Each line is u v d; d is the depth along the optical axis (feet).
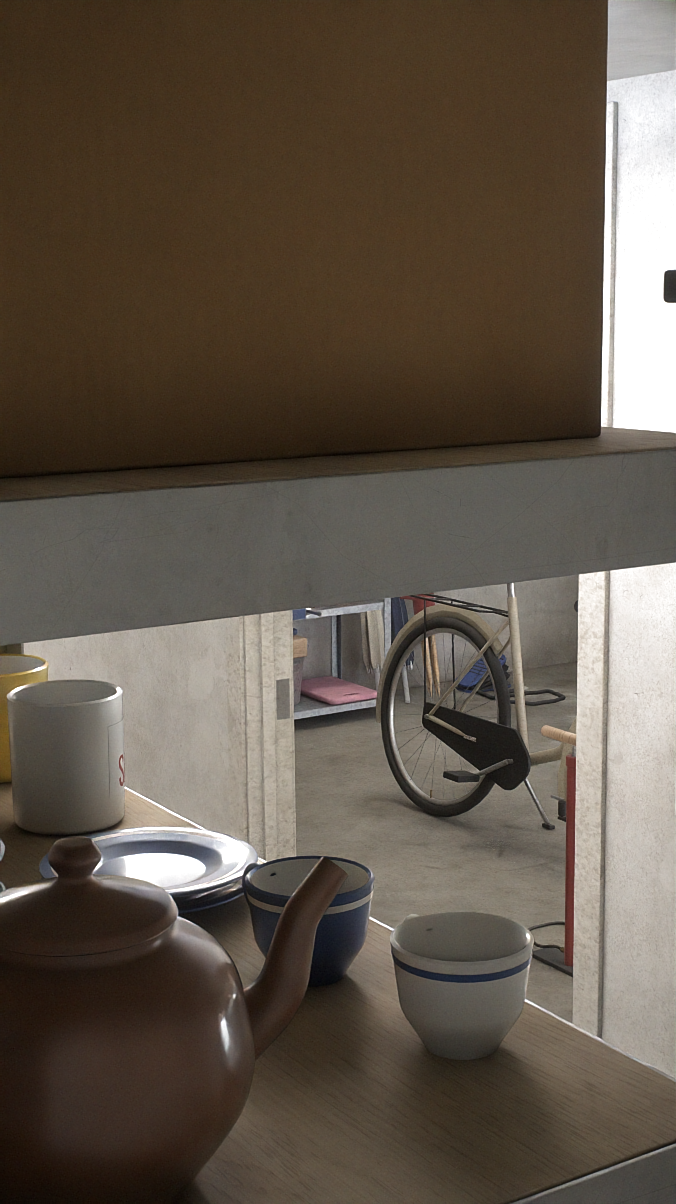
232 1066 2.285
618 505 2.265
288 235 2.153
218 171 2.088
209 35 2.056
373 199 2.213
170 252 2.069
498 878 17.368
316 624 24.805
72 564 1.854
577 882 8.188
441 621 19.426
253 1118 2.595
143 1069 2.177
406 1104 2.634
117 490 1.885
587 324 2.434
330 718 24.033
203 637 11.255
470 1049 2.769
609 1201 2.443
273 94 2.113
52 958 2.225
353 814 19.567
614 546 2.271
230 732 11.005
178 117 2.049
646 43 6.374
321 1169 2.441
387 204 2.225
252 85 2.096
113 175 2.015
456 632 19.251
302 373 2.193
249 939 3.318
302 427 2.204
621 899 7.980
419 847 18.371
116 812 4.022
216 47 2.063
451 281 2.297
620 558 2.280
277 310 2.160
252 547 1.972
